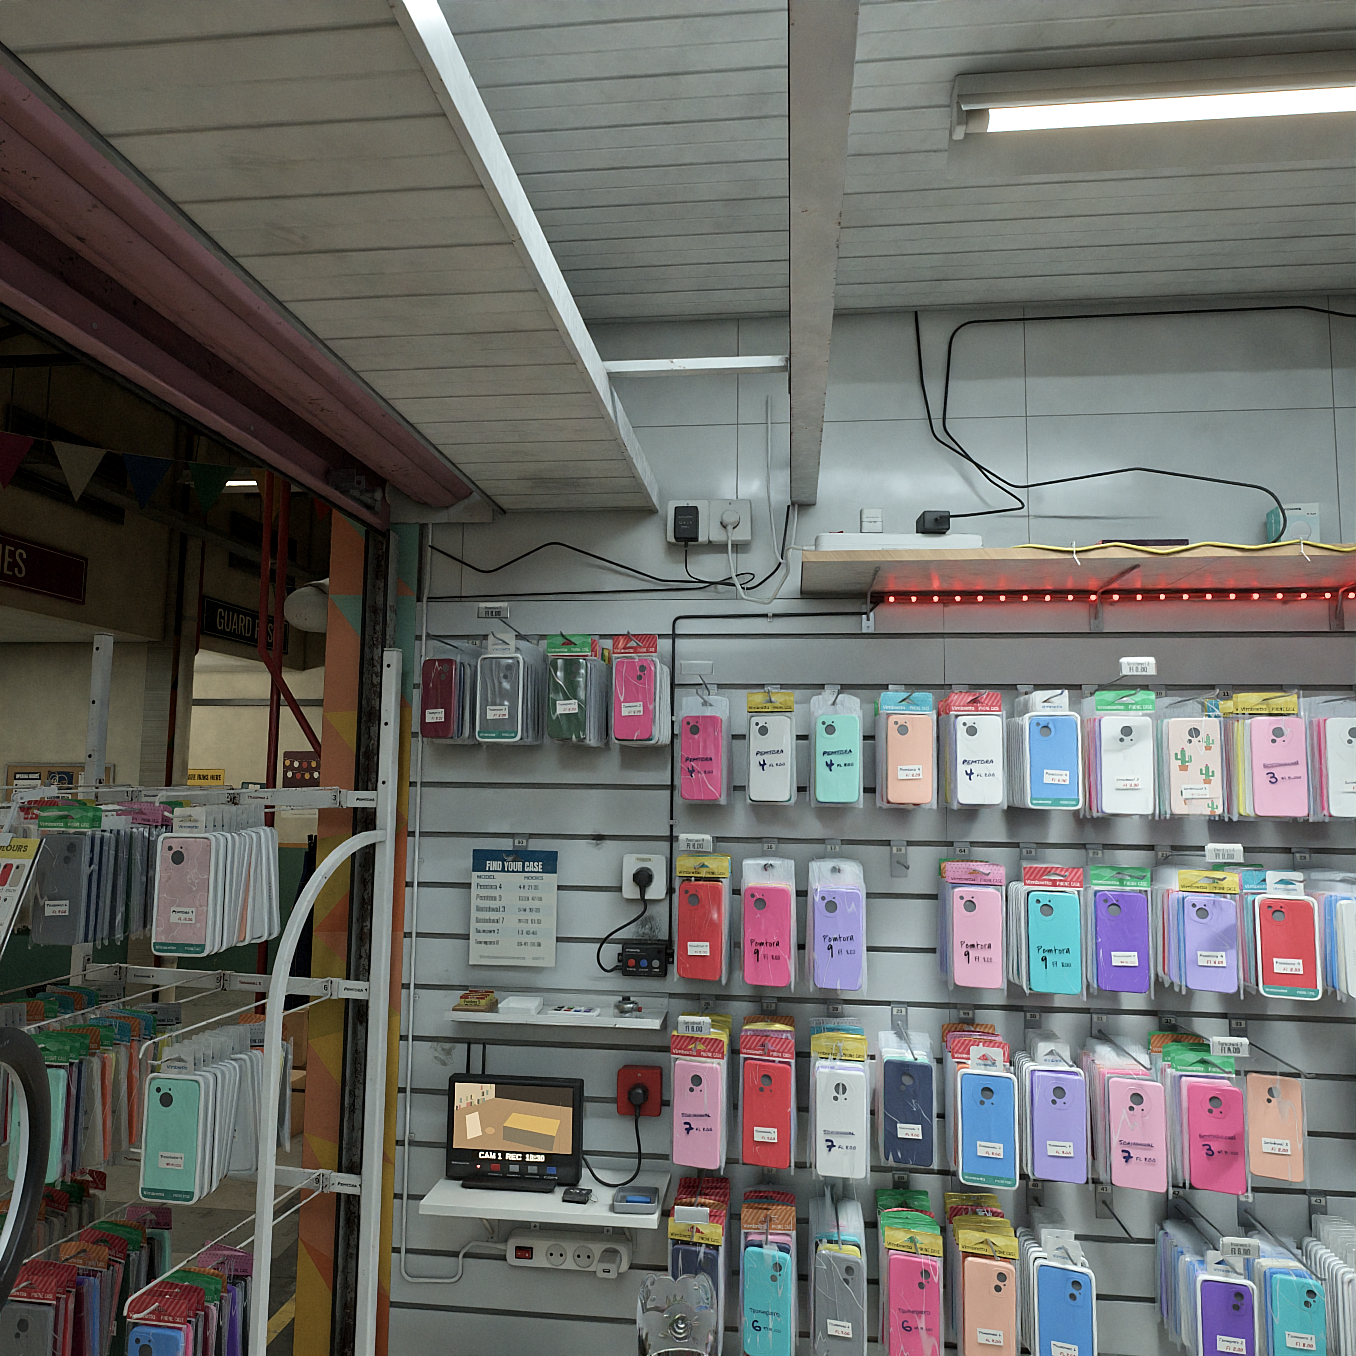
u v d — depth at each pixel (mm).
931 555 1659
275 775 2246
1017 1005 1860
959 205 1640
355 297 1141
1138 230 1708
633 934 1939
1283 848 1835
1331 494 1889
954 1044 1718
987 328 1993
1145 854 1850
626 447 1633
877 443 1995
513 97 1391
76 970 1980
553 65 1327
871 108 1405
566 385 1391
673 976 1923
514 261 1057
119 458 6582
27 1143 965
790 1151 1721
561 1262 1857
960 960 1730
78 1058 1526
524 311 1170
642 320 2067
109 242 1042
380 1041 1814
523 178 1579
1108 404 1952
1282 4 1209
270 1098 1517
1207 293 1925
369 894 2001
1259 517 1900
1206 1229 1723
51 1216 1787
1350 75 1257
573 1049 1930
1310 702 1760
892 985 1876
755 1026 1809
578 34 1271
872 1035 1872
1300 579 1782
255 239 1019
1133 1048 1740
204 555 7498
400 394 1431
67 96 806
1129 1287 1781
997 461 1965
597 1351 1871
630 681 1789
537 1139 1821
